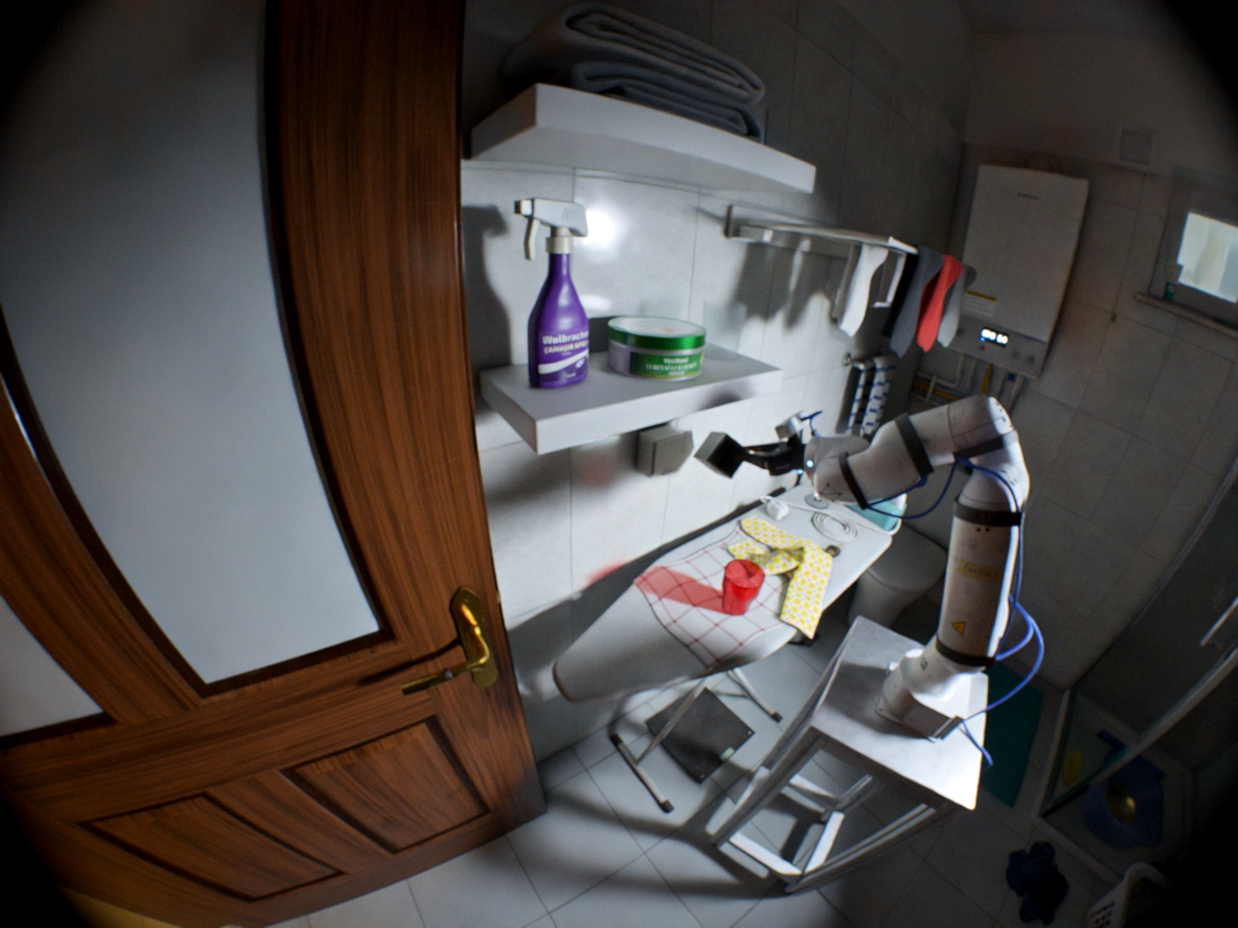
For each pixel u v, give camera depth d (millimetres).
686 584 866
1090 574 1153
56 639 209
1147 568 941
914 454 491
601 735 1313
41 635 196
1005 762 1039
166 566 293
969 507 385
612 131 341
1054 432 1242
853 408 1272
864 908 742
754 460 738
